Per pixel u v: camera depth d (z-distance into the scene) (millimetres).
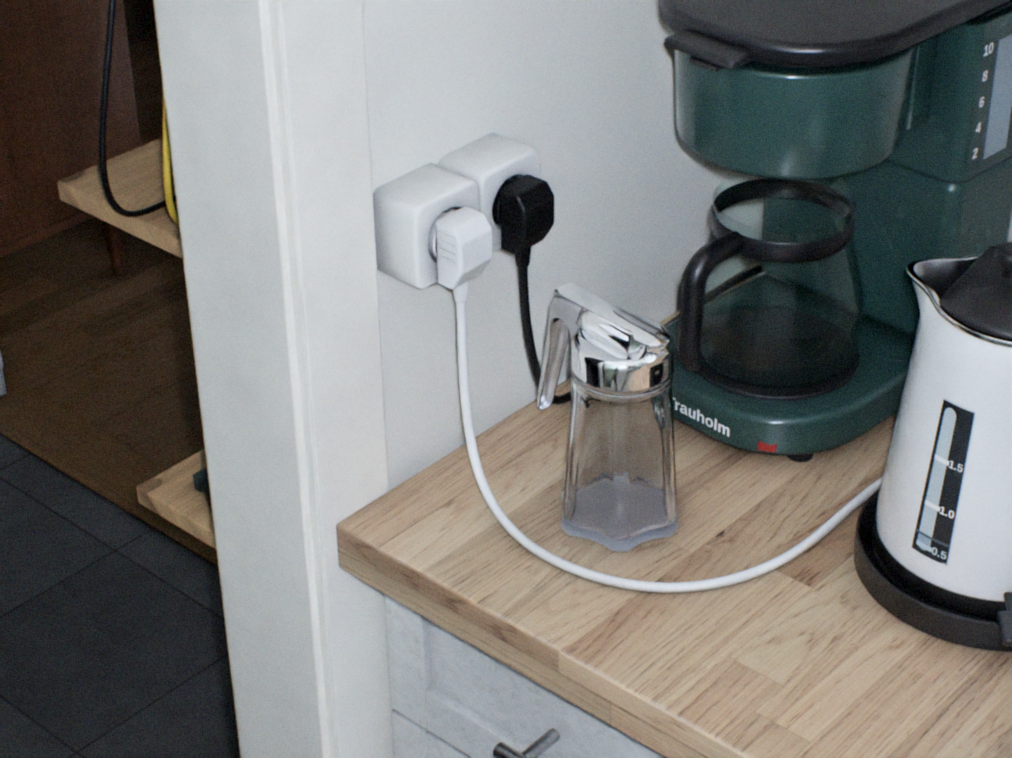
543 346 1513
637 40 1464
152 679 2589
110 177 1570
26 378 3235
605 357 1272
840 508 1376
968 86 1360
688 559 1329
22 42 3132
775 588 1301
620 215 1530
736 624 1269
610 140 1483
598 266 1532
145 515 2896
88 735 2498
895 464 1263
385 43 1255
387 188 1298
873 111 1296
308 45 1186
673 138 1548
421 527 1364
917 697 1207
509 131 1385
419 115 1305
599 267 1533
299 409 1316
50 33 3168
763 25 1282
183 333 3352
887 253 1469
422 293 1376
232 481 1406
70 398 3181
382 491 1402
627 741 1314
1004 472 1194
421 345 1396
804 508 1377
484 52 1333
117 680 2588
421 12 1271
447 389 1439
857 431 1430
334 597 1404
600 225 1514
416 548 1343
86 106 3277
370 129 1273
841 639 1255
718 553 1334
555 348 1368
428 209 1281
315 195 1238
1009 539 1213
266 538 1407
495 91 1357
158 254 3596
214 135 1245
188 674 2596
